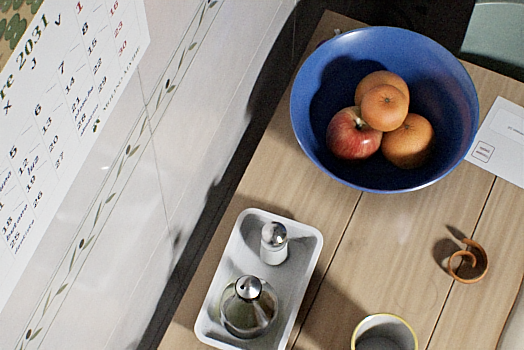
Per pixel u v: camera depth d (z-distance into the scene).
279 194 1.708
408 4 2.698
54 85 0.953
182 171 1.491
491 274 1.664
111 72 1.071
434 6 2.309
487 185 1.715
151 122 1.272
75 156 1.066
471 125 1.644
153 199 1.410
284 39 1.777
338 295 1.651
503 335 1.628
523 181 1.717
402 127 1.656
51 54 0.922
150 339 1.705
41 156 0.987
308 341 1.625
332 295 1.651
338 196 1.707
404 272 1.664
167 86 1.277
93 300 1.332
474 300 1.649
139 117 1.223
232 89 1.577
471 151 1.735
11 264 1.018
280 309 1.640
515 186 1.715
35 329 1.169
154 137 1.307
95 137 1.098
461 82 1.674
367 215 1.696
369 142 1.651
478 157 1.731
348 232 1.686
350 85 1.743
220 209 1.819
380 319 1.557
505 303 1.648
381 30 1.694
